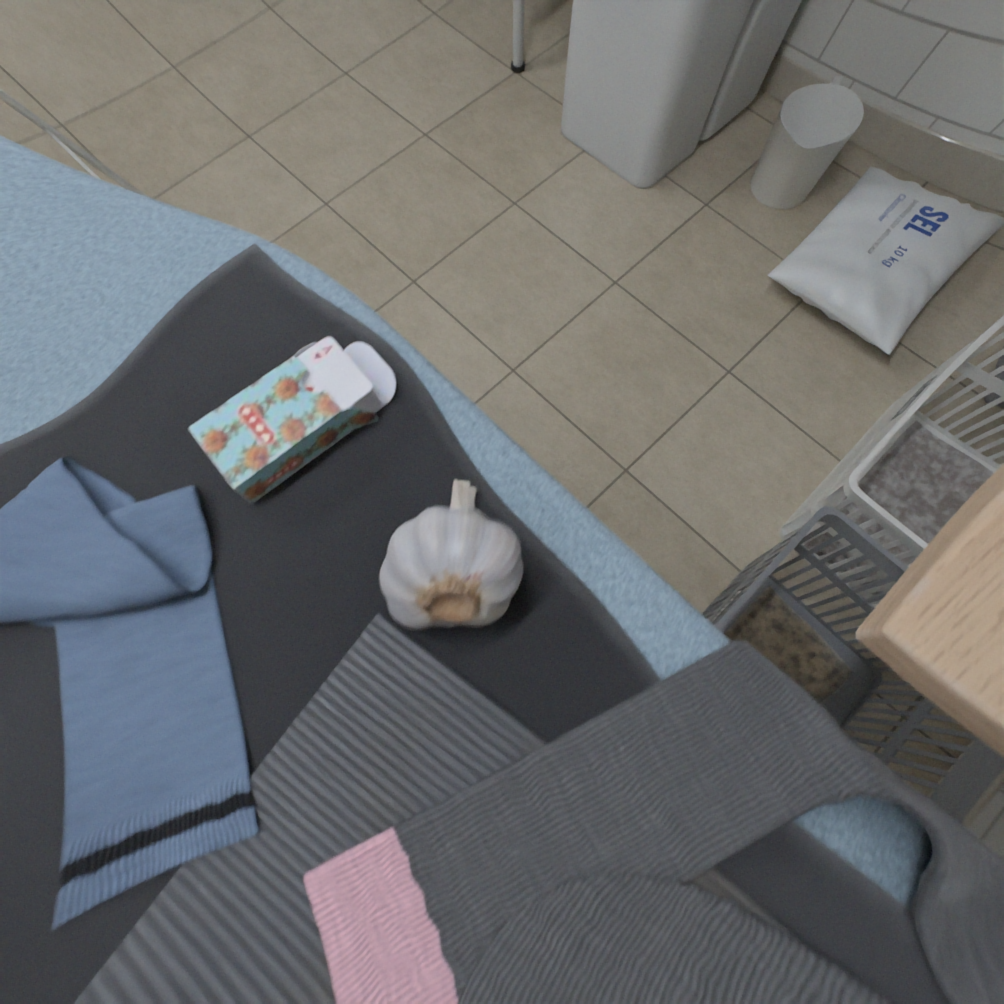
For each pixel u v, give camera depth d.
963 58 1.321
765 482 1.212
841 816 0.241
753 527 1.182
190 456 0.299
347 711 0.254
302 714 0.254
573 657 0.262
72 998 0.230
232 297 0.330
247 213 1.477
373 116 1.578
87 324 0.329
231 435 0.277
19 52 1.642
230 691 0.260
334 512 0.288
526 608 0.270
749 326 1.335
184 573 0.275
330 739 0.251
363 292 1.389
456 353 1.330
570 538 0.282
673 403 1.276
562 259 1.408
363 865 0.232
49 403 0.312
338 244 1.437
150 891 0.237
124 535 0.276
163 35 1.682
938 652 0.243
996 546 0.258
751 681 0.256
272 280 0.333
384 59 1.650
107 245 0.347
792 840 0.237
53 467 0.285
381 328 0.324
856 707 1.061
